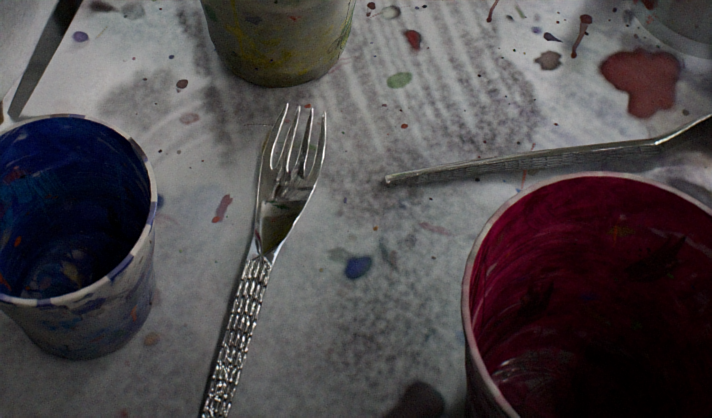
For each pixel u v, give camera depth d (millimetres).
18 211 423
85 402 415
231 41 480
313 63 492
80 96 503
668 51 516
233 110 497
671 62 512
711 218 333
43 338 401
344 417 411
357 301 439
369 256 452
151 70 512
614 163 478
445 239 456
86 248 452
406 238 457
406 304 439
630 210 351
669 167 477
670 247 354
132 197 420
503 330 402
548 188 341
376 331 432
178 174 477
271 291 442
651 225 352
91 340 404
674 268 358
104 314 386
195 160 481
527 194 338
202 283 445
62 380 421
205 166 479
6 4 478
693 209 337
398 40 521
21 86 484
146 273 397
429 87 504
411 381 419
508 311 393
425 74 509
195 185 473
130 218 435
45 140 407
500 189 471
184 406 414
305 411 412
